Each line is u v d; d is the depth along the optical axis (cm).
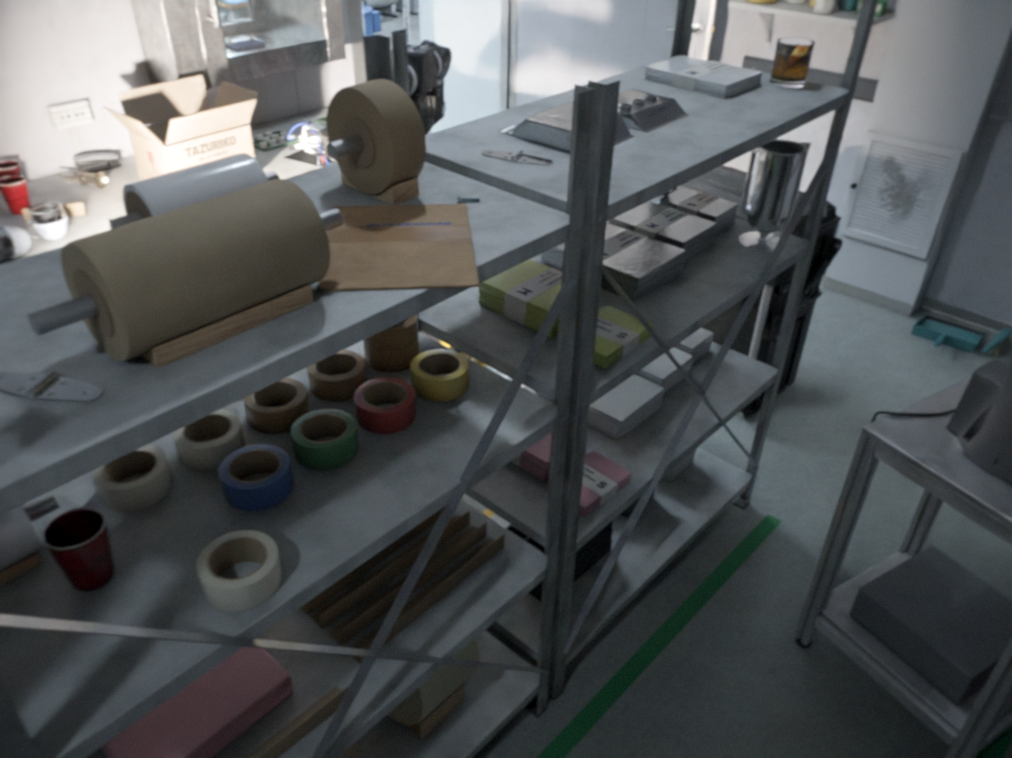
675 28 212.6
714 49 390.5
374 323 105.8
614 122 126.5
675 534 237.6
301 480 135.6
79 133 278.4
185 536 125.0
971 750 182.2
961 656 189.3
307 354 99.4
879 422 182.4
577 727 200.5
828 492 271.0
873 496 269.8
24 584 117.1
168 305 90.5
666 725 201.4
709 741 198.2
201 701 141.4
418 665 153.5
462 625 161.1
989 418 169.9
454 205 133.5
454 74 453.2
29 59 259.3
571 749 195.9
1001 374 171.4
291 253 100.0
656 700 206.9
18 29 254.0
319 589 119.4
